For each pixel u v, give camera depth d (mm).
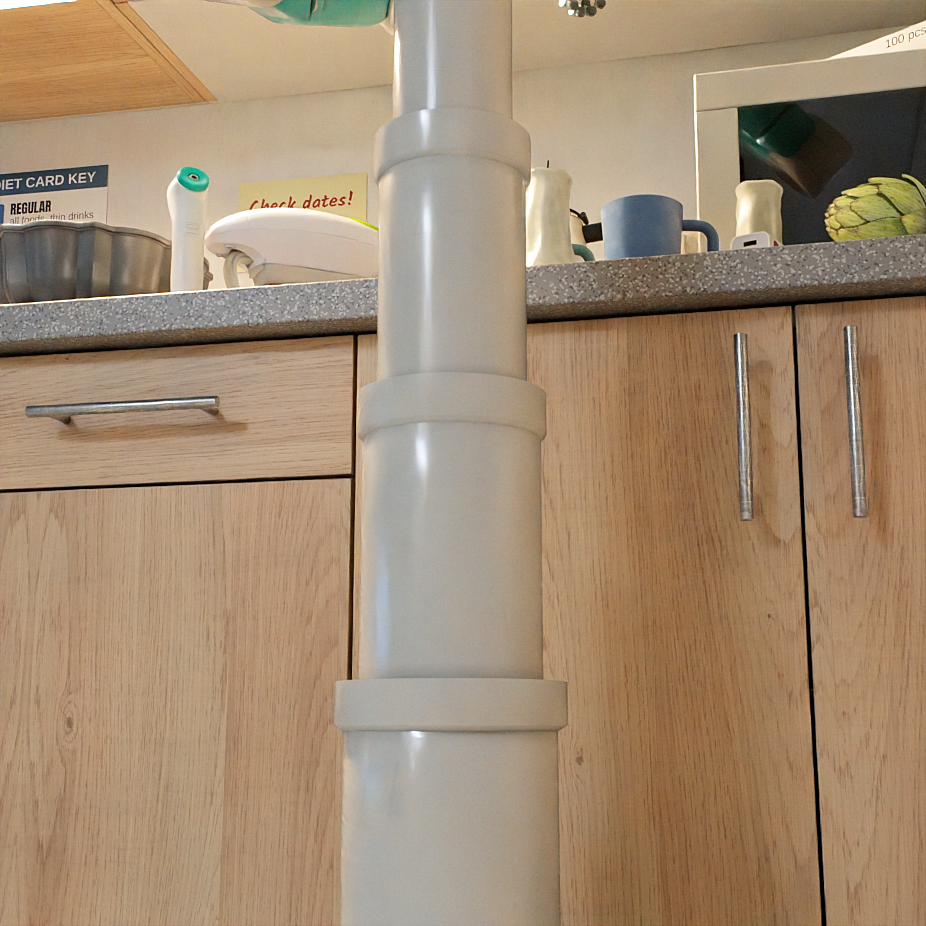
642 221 1347
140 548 1362
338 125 2049
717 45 1924
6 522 1401
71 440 1401
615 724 1225
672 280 1247
